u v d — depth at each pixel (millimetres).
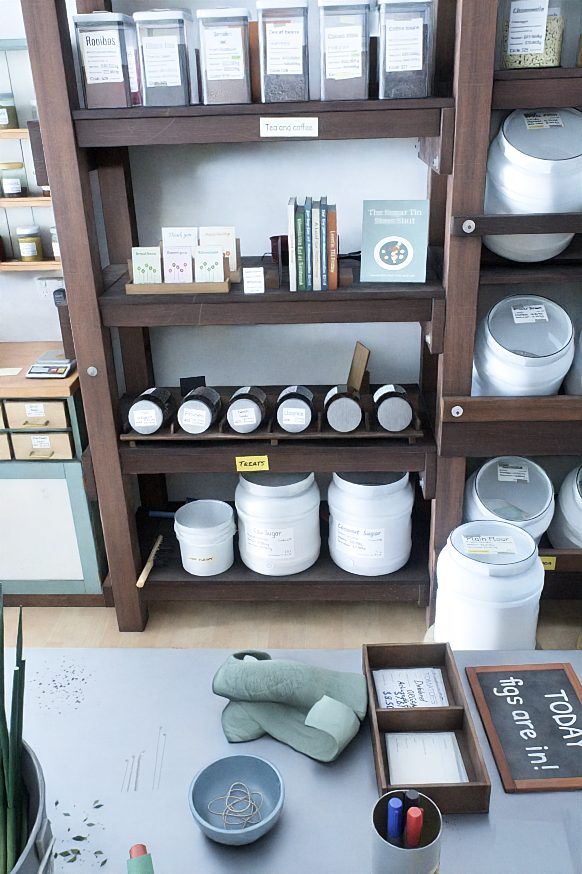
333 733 1011
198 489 3129
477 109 1960
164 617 2788
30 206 2534
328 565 2674
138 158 2602
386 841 892
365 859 909
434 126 1992
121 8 2416
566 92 1945
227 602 2858
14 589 2770
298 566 2621
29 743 1089
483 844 923
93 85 2016
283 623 2735
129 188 2580
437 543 2506
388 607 2800
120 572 2609
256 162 2591
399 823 826
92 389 2331
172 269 2244
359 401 2473
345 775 1021
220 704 1147
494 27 1881
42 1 1901
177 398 2526
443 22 2297
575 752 1037
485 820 952
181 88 2022
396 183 2599
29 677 1213
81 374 2312
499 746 1048
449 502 2440
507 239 2168
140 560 2676
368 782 1010
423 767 1016
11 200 2527
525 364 2181
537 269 2204
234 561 2715
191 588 2639
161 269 2258
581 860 893
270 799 980
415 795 830
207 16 1937
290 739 1074
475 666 1193
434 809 847
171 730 1103
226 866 907
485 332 2243
